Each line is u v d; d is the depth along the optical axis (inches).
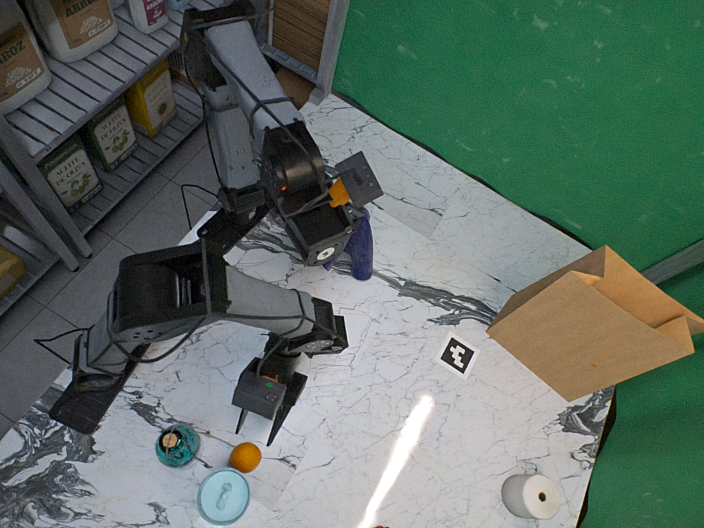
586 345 32.73
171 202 74.48
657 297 30.34
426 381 36.48
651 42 29.41
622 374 32.71
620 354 31.49
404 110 43.71
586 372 34.69
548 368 37.02
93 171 61.88
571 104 35.11
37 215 53.61
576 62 32.86
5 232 60.72
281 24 57.72
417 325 38.23
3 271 54.56
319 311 26.96
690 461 28.51
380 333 37.31
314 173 22.22
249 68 22.98
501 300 40.78
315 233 23.43
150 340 20.89
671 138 33.68
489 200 44.99
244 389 26.90
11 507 28.12
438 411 35.72
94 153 63.61
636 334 29.41
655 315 31.75
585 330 31.74
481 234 43.19
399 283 39.44
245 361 34.32
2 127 43.28
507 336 37.59
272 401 26.69
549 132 37.83
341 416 34.12
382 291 38.82
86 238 69.39
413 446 34.30
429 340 37.91
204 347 34.13
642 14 28.54
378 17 37.99
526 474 33.57
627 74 31.54
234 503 27.20
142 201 73.55
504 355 38.72
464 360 37.81
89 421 30.76
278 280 37.37
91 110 52.18
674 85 30.96
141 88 61.87
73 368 27.12
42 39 51.73
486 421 36.16
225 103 28.28
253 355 34.61
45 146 49.63
